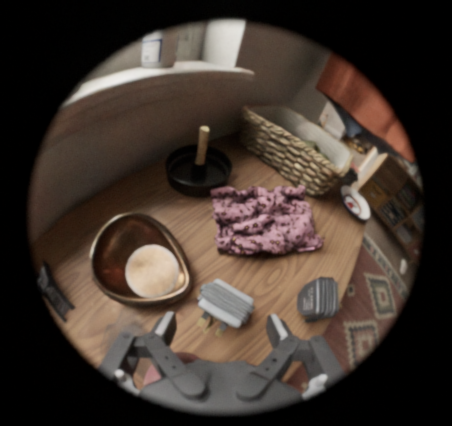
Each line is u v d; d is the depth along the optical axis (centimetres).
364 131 42.3
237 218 25.2
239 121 46.7
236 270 23.6
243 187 32.9
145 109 24.5
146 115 25.6
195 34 24.0
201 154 27.5
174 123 31.9
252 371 6.3
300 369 67.2
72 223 21.9
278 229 25.5
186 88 25.3
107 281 16.7
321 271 25.4
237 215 25.0
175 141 36.1
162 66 19.7
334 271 25.8
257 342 18.1
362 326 84.2
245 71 28.2
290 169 34.2
